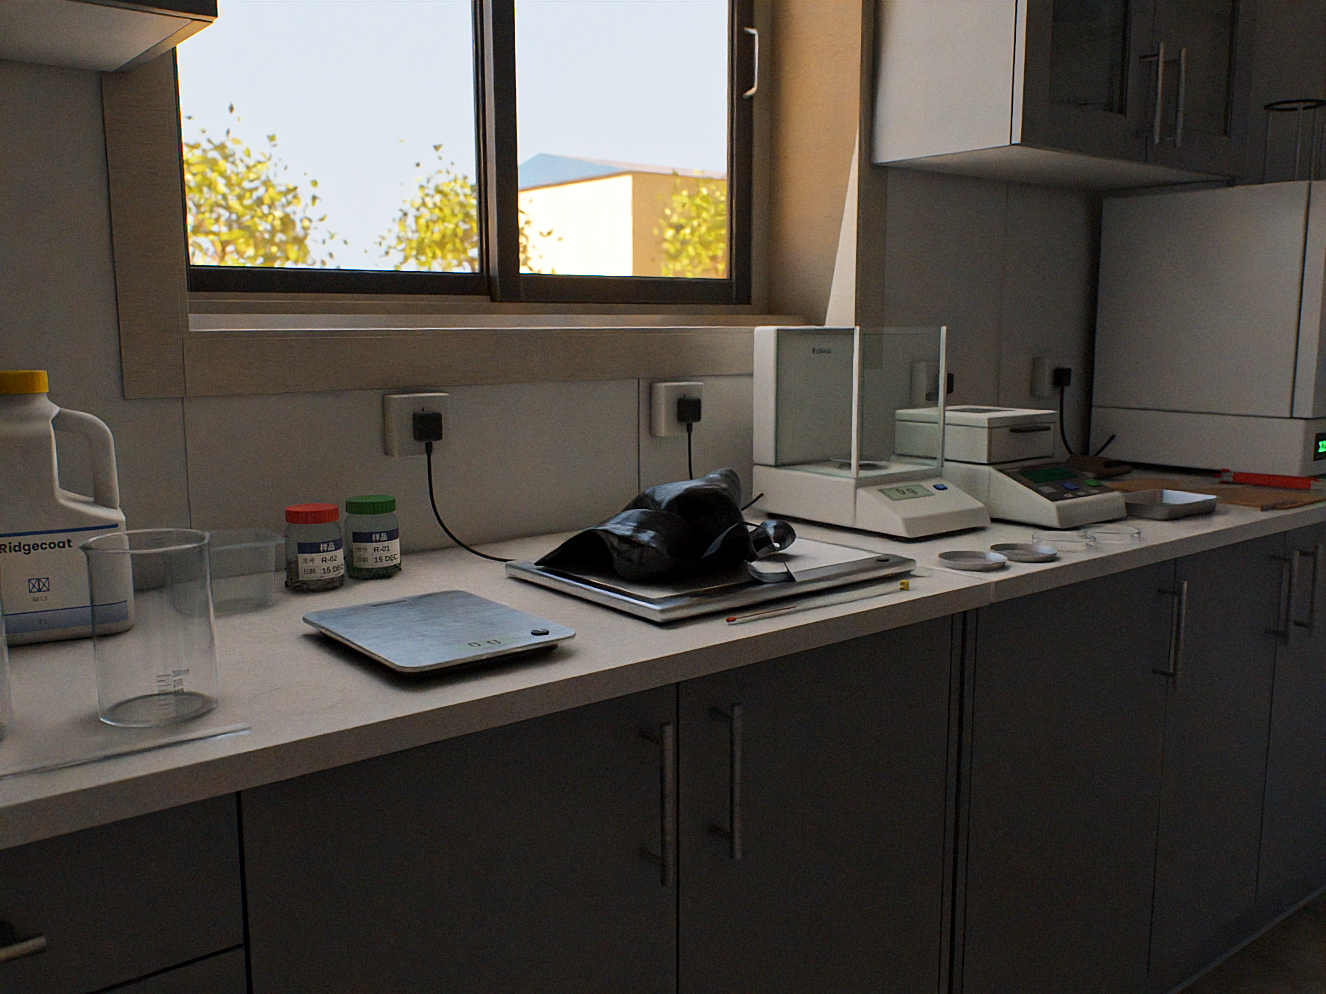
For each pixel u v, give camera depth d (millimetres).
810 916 1379
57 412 1186
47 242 1314
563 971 1155
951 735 1510
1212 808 2006
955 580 1460
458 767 1051
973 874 1579
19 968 840
